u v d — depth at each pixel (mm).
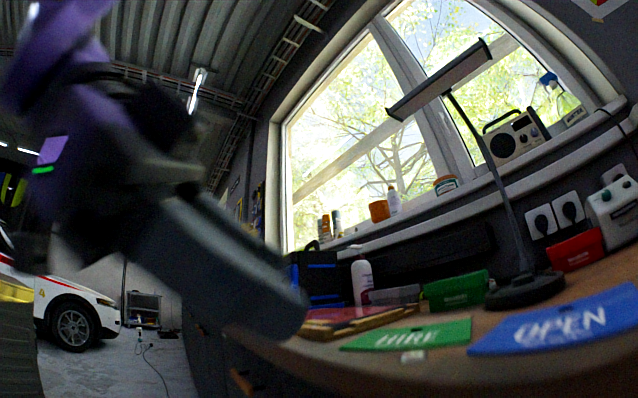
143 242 60
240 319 76
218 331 637
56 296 1152
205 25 1878
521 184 479
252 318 78
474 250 518
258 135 2921
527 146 520
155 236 62
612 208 174
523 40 582
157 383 1295
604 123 282
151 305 4251
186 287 66
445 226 676
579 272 195
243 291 73
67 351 990
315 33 2115
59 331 1007
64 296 1263
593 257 200
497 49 967
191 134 87
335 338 278
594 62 271
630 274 67
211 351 735
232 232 125
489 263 558
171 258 64
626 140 218
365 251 929
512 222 441
